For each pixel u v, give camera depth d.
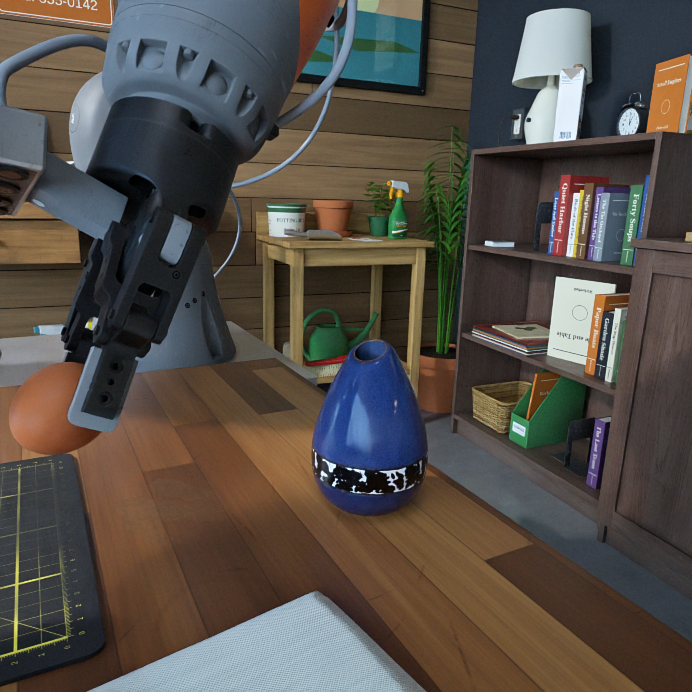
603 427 1.755
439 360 2.549
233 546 0.332
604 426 1.751
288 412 0.540
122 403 0.284
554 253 1.889
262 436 0.484
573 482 1.844
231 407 0.548
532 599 0.295
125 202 0.310
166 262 0.274
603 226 1.704
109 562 0.315
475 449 2.280
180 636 0.264
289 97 2.355
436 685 0.241
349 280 2.658
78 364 0.297
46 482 0.394
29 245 1.605
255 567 0.314
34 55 0.312
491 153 2.074
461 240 2.837
